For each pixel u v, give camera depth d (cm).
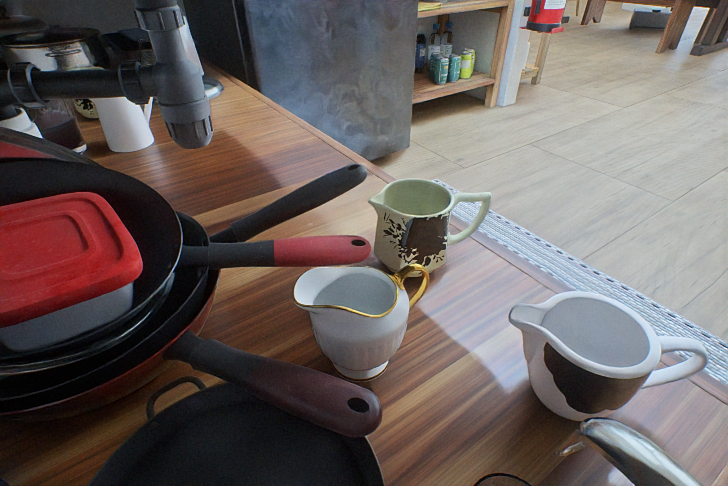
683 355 88.5
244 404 34.4
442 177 156.5
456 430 32.8
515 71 211.2
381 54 135.1
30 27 119.3
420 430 32.8
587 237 124.7
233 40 121.1
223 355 31.9
